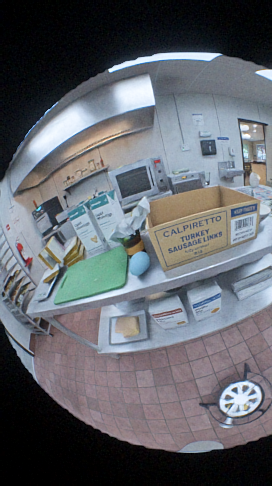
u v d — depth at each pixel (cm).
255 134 573.4
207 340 95.3
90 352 87.7
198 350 89.6
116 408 44.9
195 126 190.0
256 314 103.8
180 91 127.5
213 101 156.2
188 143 210.2
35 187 135.1
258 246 40.1
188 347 92.9
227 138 215.8
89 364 76.7
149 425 35.7
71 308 32.5
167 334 81.1
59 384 41.9
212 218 33.7
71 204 205.3
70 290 35.8
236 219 36.3
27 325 68.6
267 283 90.9
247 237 41.8
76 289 35.9
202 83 101.1
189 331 81.1
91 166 170.5
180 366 80.3
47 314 30.9
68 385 47.7
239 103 160.8
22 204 102.8
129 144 182.6
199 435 27.6
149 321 90.6
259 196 77.5
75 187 190.3
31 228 134.8
